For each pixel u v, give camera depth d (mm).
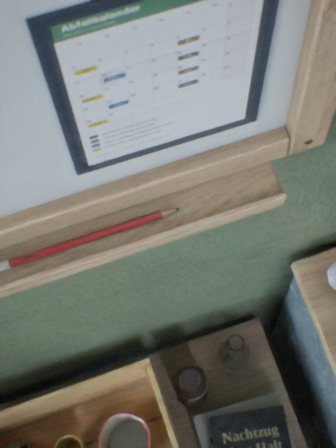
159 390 1168
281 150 650
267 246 1000
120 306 1039
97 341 1187
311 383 1301
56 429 1312
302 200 869
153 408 1315
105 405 1321
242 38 489
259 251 1010
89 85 482
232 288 1152
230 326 1424
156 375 1291
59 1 401
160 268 936
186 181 646
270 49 517
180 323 1261
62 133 531
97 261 642
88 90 487
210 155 634
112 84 490
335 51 519
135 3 420
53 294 893
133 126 552
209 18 457
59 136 534
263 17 474
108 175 619
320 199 888
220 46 490
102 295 962
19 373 1217
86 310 1003
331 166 796
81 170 590
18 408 1169
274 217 894
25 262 644
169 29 454
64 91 479
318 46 505
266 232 940
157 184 632
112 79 484
